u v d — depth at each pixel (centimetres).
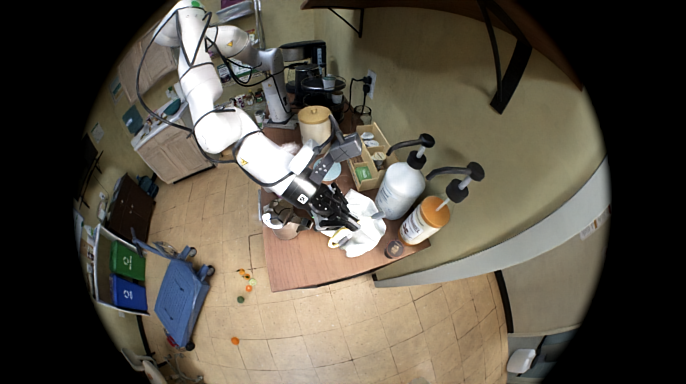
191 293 84.3
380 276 102.5
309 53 68.6
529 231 14.0
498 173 19.9
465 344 83.7
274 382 69.0
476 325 92.0
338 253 42.4
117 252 48.6
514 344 63.5
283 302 107.6
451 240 35.7
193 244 121.8
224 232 131.9
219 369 63.4
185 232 126.7
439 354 83.1
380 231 45.5
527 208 14.8
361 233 40.7
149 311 66.8
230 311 97.4
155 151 97.7
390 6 21.9
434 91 28.3
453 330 93.6
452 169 18.5
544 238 10.9
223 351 75.9
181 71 11.7
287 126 66.7
